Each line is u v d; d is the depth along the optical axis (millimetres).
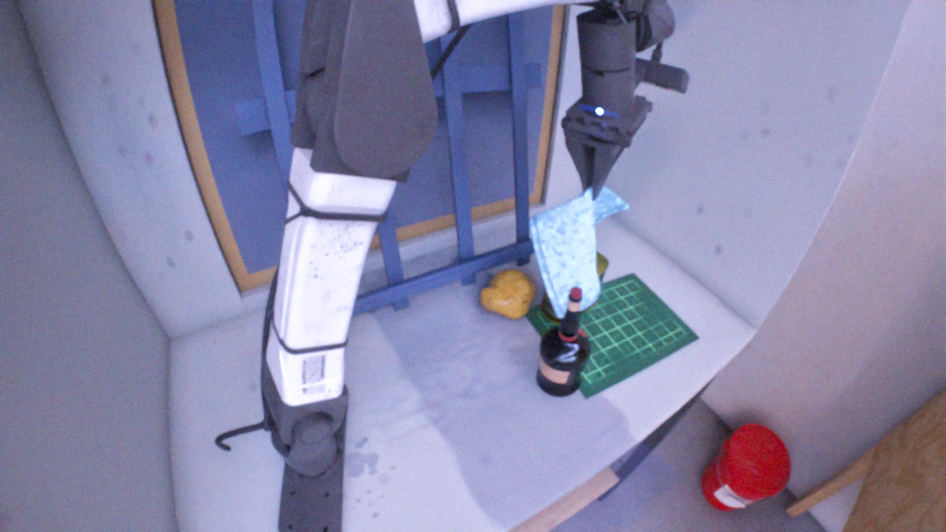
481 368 507
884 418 708
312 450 315
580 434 432
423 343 536
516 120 549
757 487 891
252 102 370
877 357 726
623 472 977
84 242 299
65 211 265
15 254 178
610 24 281
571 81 622
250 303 557
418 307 590
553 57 590
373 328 553
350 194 218
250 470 368
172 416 402
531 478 389
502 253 615
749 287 559
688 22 487
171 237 426
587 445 420
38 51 204
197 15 304
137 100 308
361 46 160
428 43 479
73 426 201
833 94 334
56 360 206
